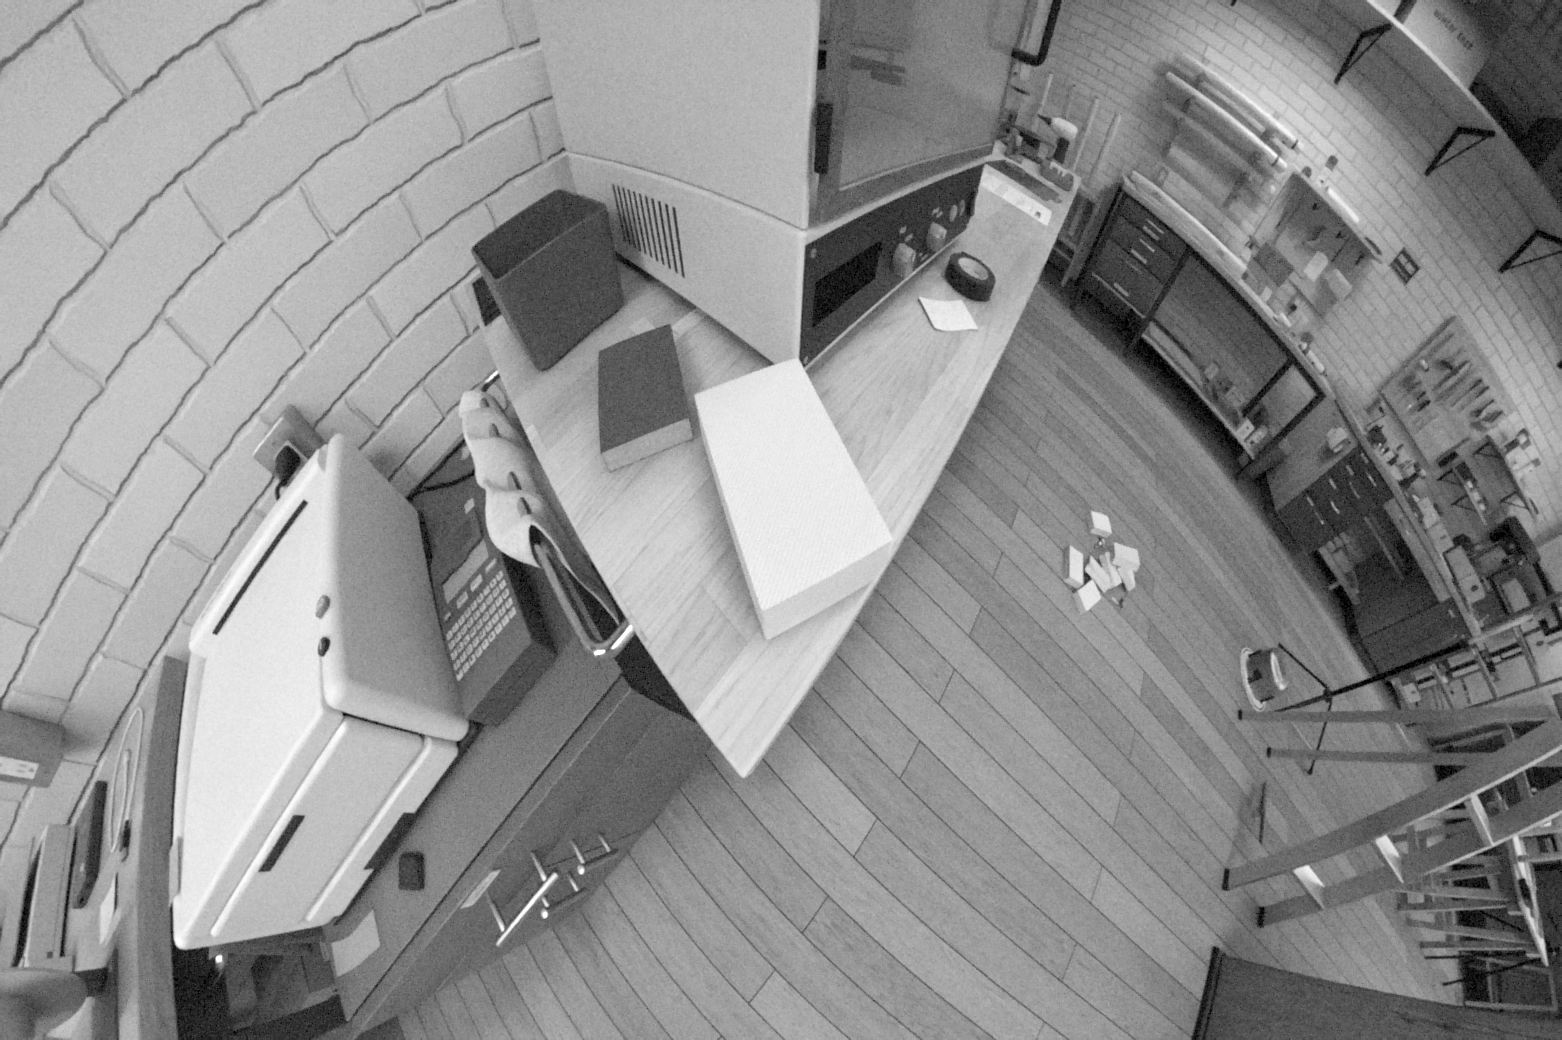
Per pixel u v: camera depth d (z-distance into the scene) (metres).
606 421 0.235
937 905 0.758
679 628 0.197
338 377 0.272
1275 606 1.132
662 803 0.763
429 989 0.208
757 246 0.211
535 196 0.425
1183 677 1.003
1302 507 1.158
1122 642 1.087
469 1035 0.450
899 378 0.292
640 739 0.441
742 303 0.255
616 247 0.350
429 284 0.347
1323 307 0.867
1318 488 1.024
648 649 0.191
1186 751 0.868
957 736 0.971
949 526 1.289
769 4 0.108
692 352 0.296
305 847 0.114
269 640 0.138
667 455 0.248
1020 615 1.142
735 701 0.181
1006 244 0.462
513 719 0.312
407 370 0.368
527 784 0.286
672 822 0.845
